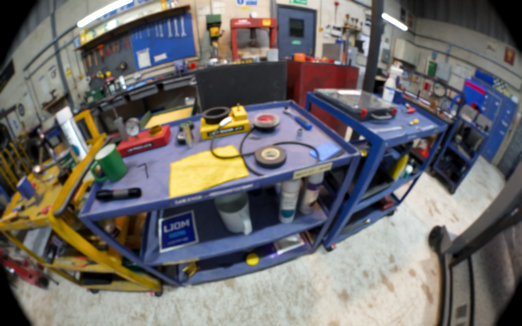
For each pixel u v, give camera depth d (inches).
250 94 43.28
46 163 15.55
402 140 17.65
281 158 16.39
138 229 28.42
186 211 27.07
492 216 12.85
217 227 24.79
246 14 82.05
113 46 61.96
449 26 60.82
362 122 22.49
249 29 89.80
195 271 29.07
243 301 29.78
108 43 58.71
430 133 20.54
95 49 54.93
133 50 70.80
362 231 42.03
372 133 17.40
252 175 15.67
